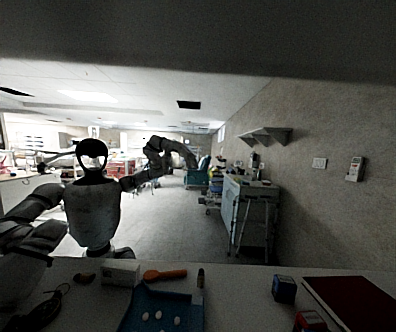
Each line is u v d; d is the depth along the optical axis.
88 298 0.330
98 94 3.236
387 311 0.321
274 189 1.559
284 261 1.427
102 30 0.069
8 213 0.382
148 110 4.337
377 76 0.097
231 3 0.053
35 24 0.068
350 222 0.856
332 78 0.102
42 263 0.263
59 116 5.605
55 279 0.370
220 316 0.310
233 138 3.649
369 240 0.760
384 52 0.073
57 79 2.589
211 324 0.294
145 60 0.094
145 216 2.393
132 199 3.120
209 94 2.510
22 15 0.064
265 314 0.319
